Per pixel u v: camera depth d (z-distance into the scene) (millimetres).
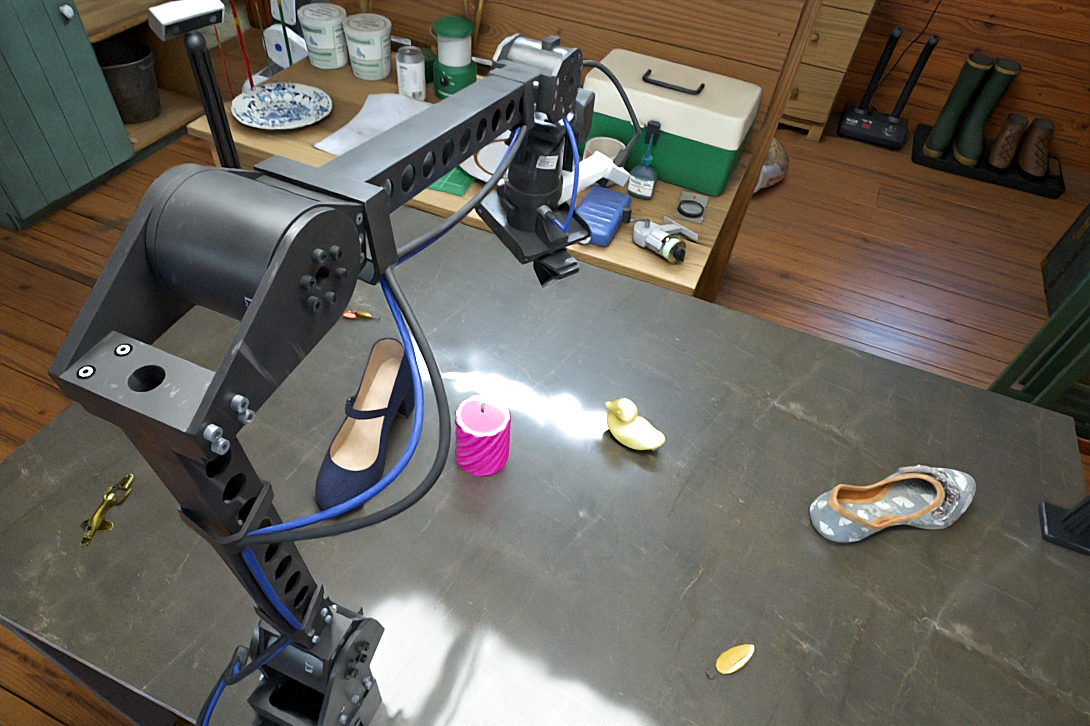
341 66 1773
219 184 319
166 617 750
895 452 985
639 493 905
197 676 711
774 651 774
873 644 788
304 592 542
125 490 853
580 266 1225
